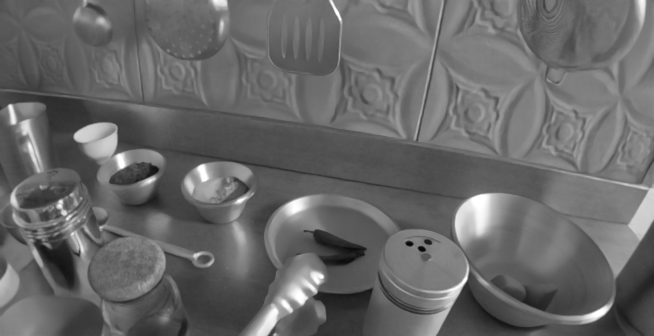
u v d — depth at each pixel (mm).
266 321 204
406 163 472
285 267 240
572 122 431
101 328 225
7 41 484
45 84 521
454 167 465
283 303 215
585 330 288
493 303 277
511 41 394
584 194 454
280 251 357
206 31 373
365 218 423
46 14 450
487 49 405
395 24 409
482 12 383
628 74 381
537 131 447
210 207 344
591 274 293
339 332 282
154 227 364
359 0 400
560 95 416
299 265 238
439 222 435
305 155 488
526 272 359
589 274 295
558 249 343
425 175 477
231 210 368
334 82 458
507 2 371
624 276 317
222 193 384
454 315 306
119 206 385
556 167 450
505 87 425
